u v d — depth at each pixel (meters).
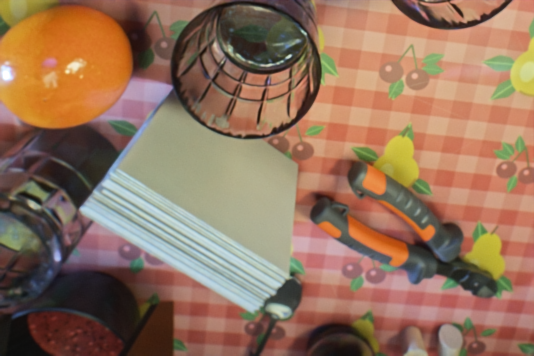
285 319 0.396
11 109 0.256
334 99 0.341
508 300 0.402
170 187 0.246
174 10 0.317
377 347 0.410
